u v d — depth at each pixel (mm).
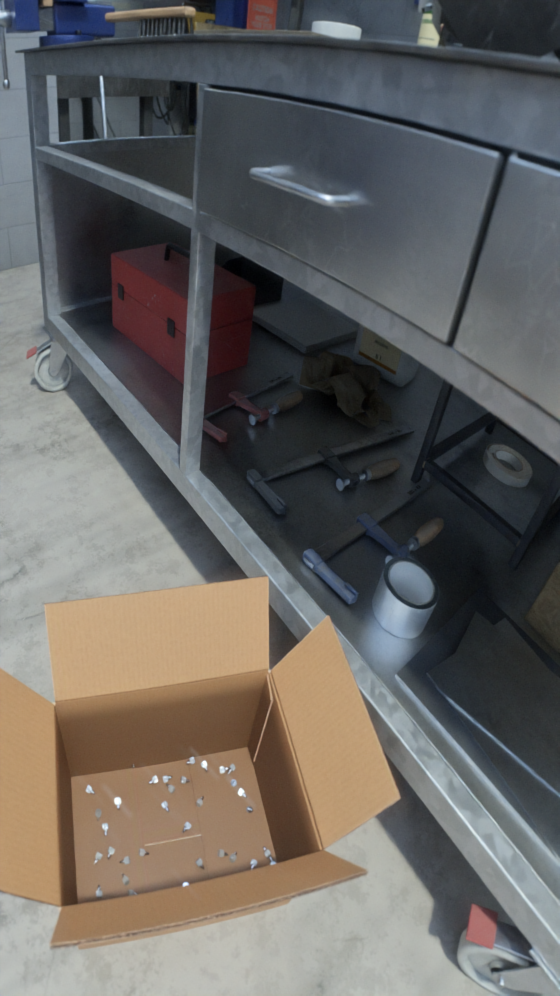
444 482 1028
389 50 398
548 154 328
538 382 385
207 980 694
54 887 569
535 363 382
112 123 4986
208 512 1023
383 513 999
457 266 418
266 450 1143
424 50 365
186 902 515
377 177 459
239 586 759
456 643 803
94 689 746
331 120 480
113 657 743
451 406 1358
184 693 787
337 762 643
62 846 648
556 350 362
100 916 507
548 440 401
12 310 2263
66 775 810
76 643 729
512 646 792
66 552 1261
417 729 706
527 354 386
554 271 344
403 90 411
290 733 723
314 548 944
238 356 1376
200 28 3315
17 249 2634
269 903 473
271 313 1633
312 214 550
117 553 1267
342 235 524
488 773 652
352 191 491
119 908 528
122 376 1337
